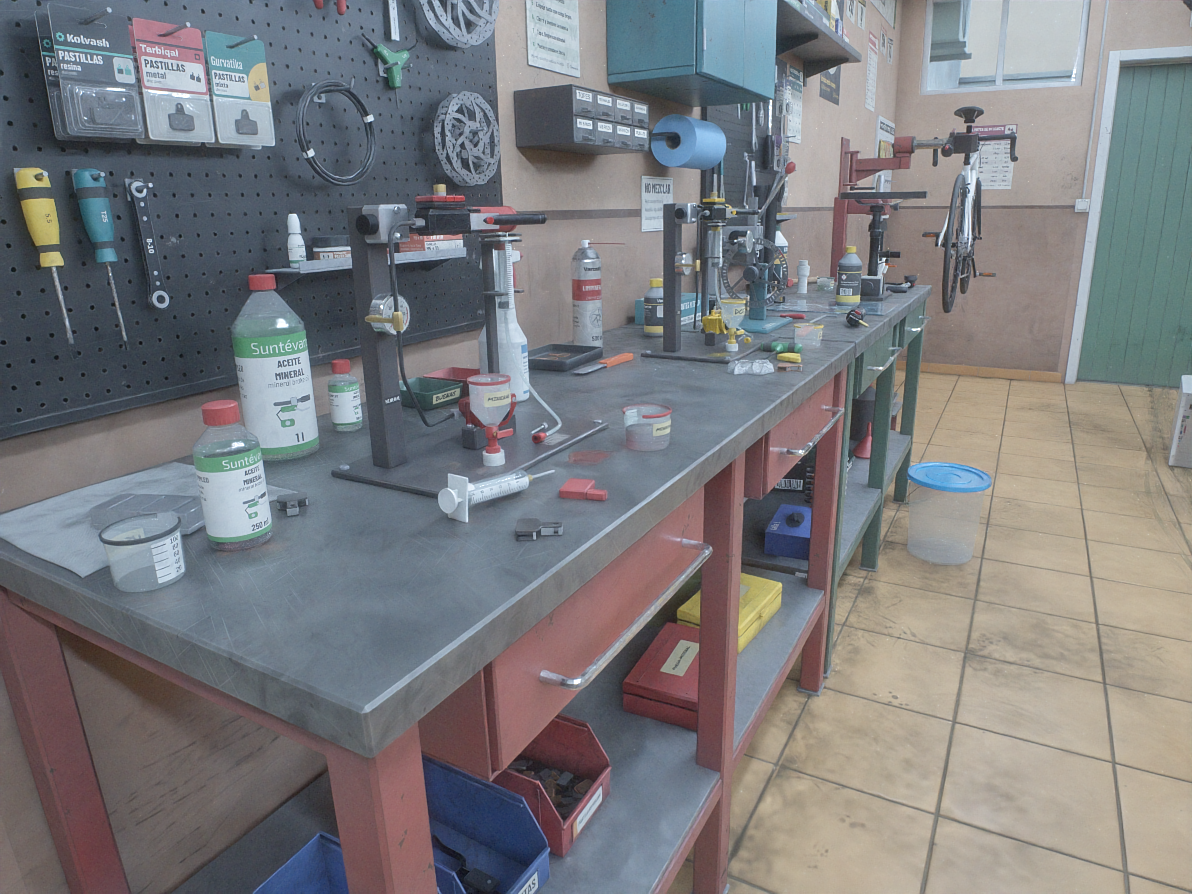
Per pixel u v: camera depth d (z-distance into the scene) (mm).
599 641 776
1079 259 5010
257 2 1000
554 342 1793
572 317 1850
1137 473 3460
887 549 2758
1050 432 4118
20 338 808
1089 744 1721
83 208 829
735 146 2609
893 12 4868
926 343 5629
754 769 1686
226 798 1138
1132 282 5021
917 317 2736
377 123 1213
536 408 1206
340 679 509
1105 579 2491
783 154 2925
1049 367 5266
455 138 1348
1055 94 4834
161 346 950
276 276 1086
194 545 724
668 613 1764
